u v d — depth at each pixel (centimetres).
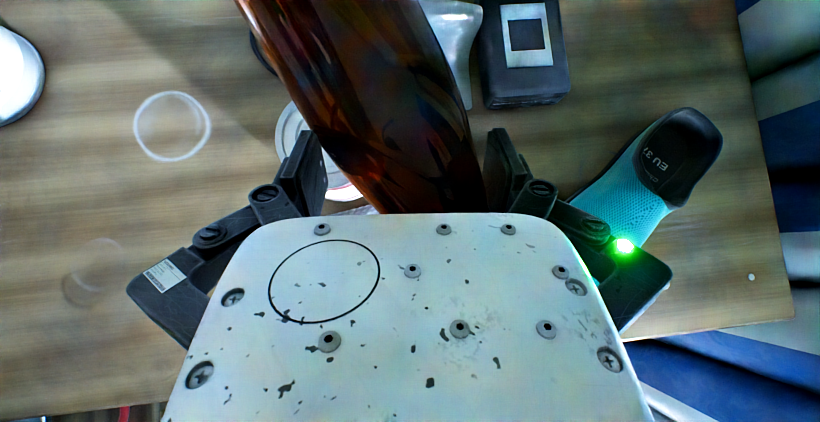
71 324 34.5
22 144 35.9
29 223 35.2
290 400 6.1
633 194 32.2
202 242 11.1
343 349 6.8
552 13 36.9
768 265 40.1
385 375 6.4
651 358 69.6
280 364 6.6
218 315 7.7
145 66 37.5
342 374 6.4
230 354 6.9
